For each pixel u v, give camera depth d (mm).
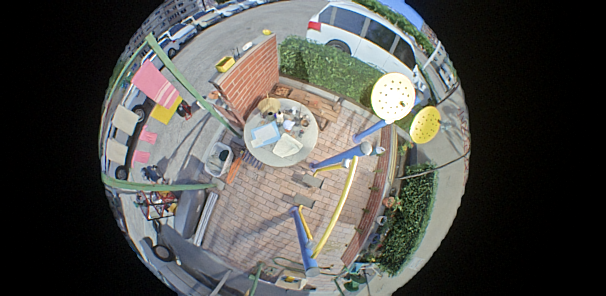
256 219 1498
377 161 1736
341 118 1996
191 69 2687
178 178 1656
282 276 1100
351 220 1449
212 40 3392
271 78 1510
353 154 652
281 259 1270
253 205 1567
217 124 1984
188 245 1220
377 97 779
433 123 540
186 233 1114
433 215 454
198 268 1026
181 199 1269
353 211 1496
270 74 1423
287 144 1102
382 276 508
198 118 2043
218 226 1431
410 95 588
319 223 1467
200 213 1431
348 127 1940
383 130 1846
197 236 1258
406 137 1520
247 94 1165
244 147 1837
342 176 1683
